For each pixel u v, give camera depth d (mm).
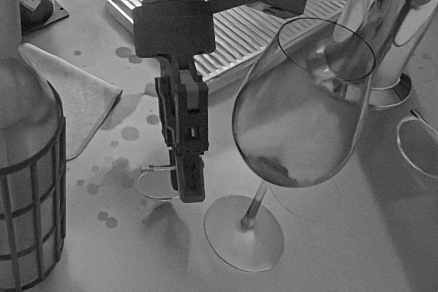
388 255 425
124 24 652
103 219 444
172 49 421
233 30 624
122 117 537
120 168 486
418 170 489
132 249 423
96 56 613
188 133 464
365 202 464
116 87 560
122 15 649
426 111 556
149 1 447
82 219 443
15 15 263
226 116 542
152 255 419
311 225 444
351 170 491
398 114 551
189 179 410
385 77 548
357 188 476
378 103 551
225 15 648
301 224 445
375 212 456
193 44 422
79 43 632
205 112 390
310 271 412
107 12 685
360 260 421
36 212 328
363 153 508
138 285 400
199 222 444
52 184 335
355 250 427
